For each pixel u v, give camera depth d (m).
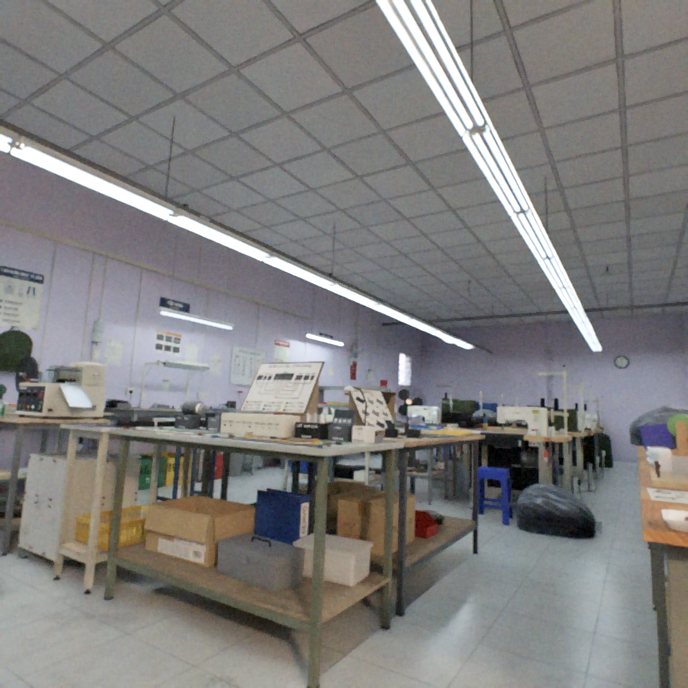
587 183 4.791
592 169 4.520
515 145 4.176
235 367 7.213
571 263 7.303
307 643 1.863
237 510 2.240
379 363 11.304
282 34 3.028
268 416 2.206
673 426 2.059
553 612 2.246
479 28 2.916
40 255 4.886
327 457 1.678
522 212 3.575
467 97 2.291
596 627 2.096
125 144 4.406
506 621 2.131
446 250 6.955
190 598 2.248
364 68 3.306
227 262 7.180
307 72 3.368
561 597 2.439
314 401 2.414
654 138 3.974
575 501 3.791
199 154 4.539
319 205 5.586
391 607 2.241
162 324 6.134
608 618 2.196
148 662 1.674
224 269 7.121
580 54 3.088
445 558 3.036
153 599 2.217
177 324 6.338
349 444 1.896
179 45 3.152
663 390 10.328
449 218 5.808
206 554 2.078
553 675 1.691
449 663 1.752
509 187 3.230
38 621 1.940
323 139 4.207
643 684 1.647
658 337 10.525
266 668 1.670
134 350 5.771
